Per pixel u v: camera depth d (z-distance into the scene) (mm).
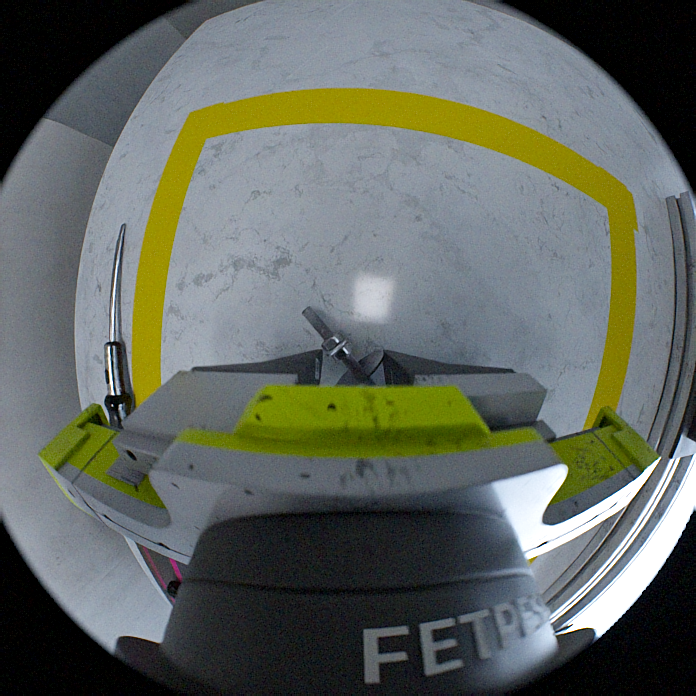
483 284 120
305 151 120
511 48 72
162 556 202
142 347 154
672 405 85
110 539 317
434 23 79
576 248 106
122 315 154
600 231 99
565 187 100
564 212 103
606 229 98
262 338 139
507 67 82
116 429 58
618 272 101
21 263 134
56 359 243
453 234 118
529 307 117
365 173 119
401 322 128
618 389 111
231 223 132
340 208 124
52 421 229
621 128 65
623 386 110
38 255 165
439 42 87
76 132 124
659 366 99
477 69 90
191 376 63
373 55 99
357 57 101
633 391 108
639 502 88
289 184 125
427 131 109
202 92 118
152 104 123
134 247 144
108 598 243
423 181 115
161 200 136
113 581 300
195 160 128
